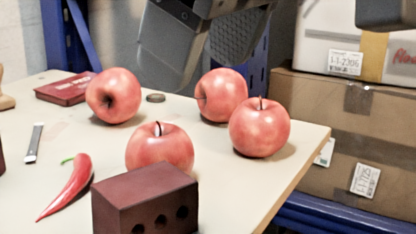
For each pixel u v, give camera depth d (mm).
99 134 601
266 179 506
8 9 854
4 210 442
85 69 934
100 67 857
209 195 474
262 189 487
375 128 812
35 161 531
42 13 828
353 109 819
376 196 852
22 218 431
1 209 443
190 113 673
